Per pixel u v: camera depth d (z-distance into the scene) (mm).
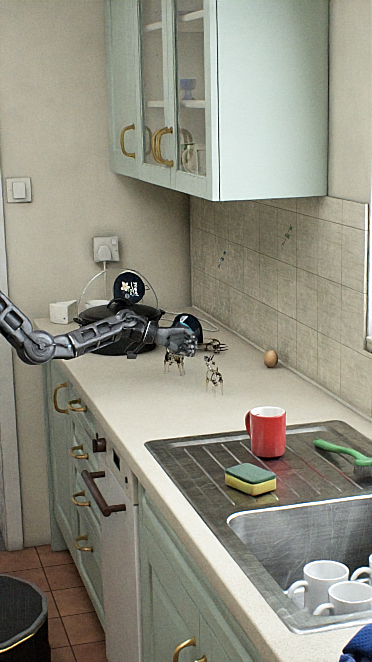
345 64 2566
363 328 2569
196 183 2773
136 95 3330
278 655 1508
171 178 3008
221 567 1792
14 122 3746
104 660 3254
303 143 2682
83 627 3460
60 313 3744
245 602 1666
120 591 2765
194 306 3987
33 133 3772
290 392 2829
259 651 1584
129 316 2844
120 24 3468
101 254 3869
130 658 2708
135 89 3340
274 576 2057
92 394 2854
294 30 2615
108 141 3851
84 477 2808
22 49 3702
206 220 3754
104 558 2957
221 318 3677
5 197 3792
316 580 1915
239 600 1674
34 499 4058
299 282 2947
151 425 2574
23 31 3691
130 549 2592
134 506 2516
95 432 2908
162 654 2394
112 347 3265
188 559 2096
